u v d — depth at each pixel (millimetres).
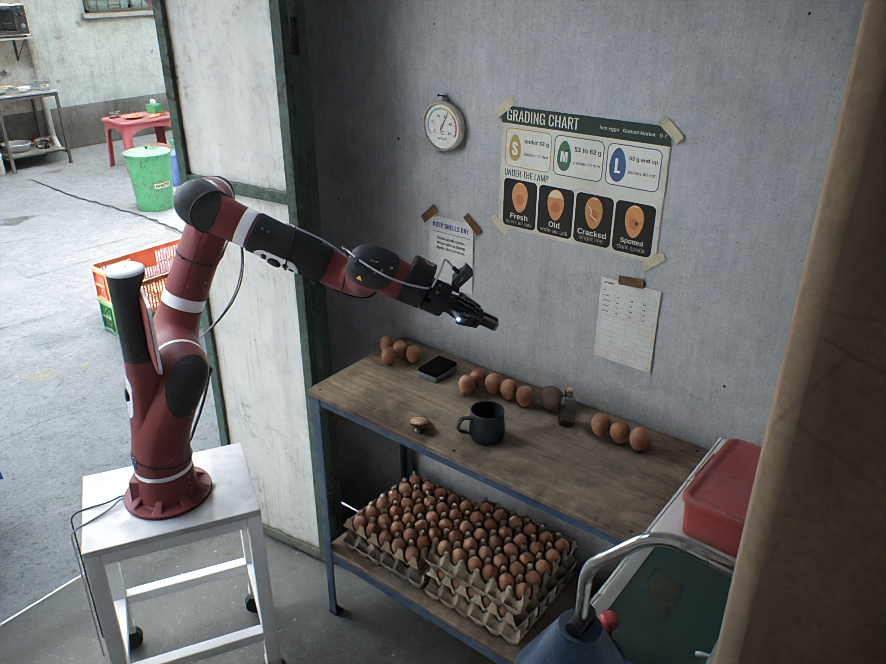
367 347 2407
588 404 1940
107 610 1803
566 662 621
